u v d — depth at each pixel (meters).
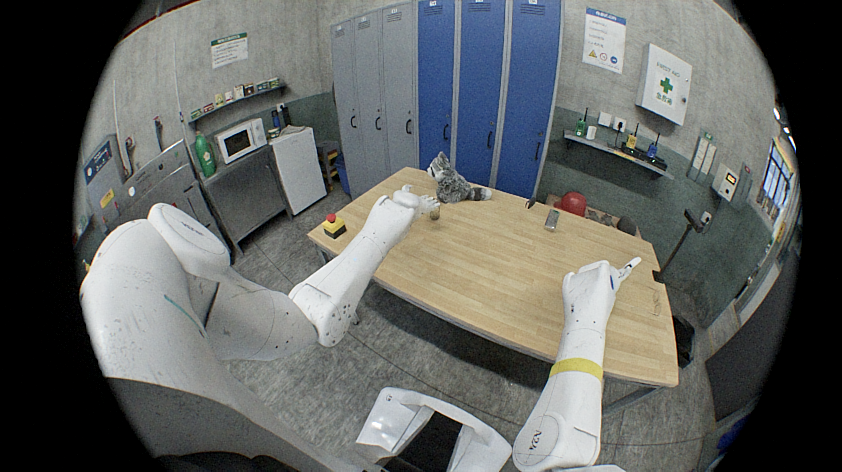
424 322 1.325
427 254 0.781
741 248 0.576
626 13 0.669
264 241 1.847
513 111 1.136
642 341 0.448
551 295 0.634
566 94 1.253
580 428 0.152
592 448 0.133
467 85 1.179
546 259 0.760
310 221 2.123
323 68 2.142
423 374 1.059
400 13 1.067
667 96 0.739
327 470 0.057
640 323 0.500
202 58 0.873
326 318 0.290
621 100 1.049
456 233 0.874
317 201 2.432
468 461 0.474
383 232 0.476
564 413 0.175
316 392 0.902
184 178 0.927
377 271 0.713
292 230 1.999
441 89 1.268
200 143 1.040
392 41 1.212
